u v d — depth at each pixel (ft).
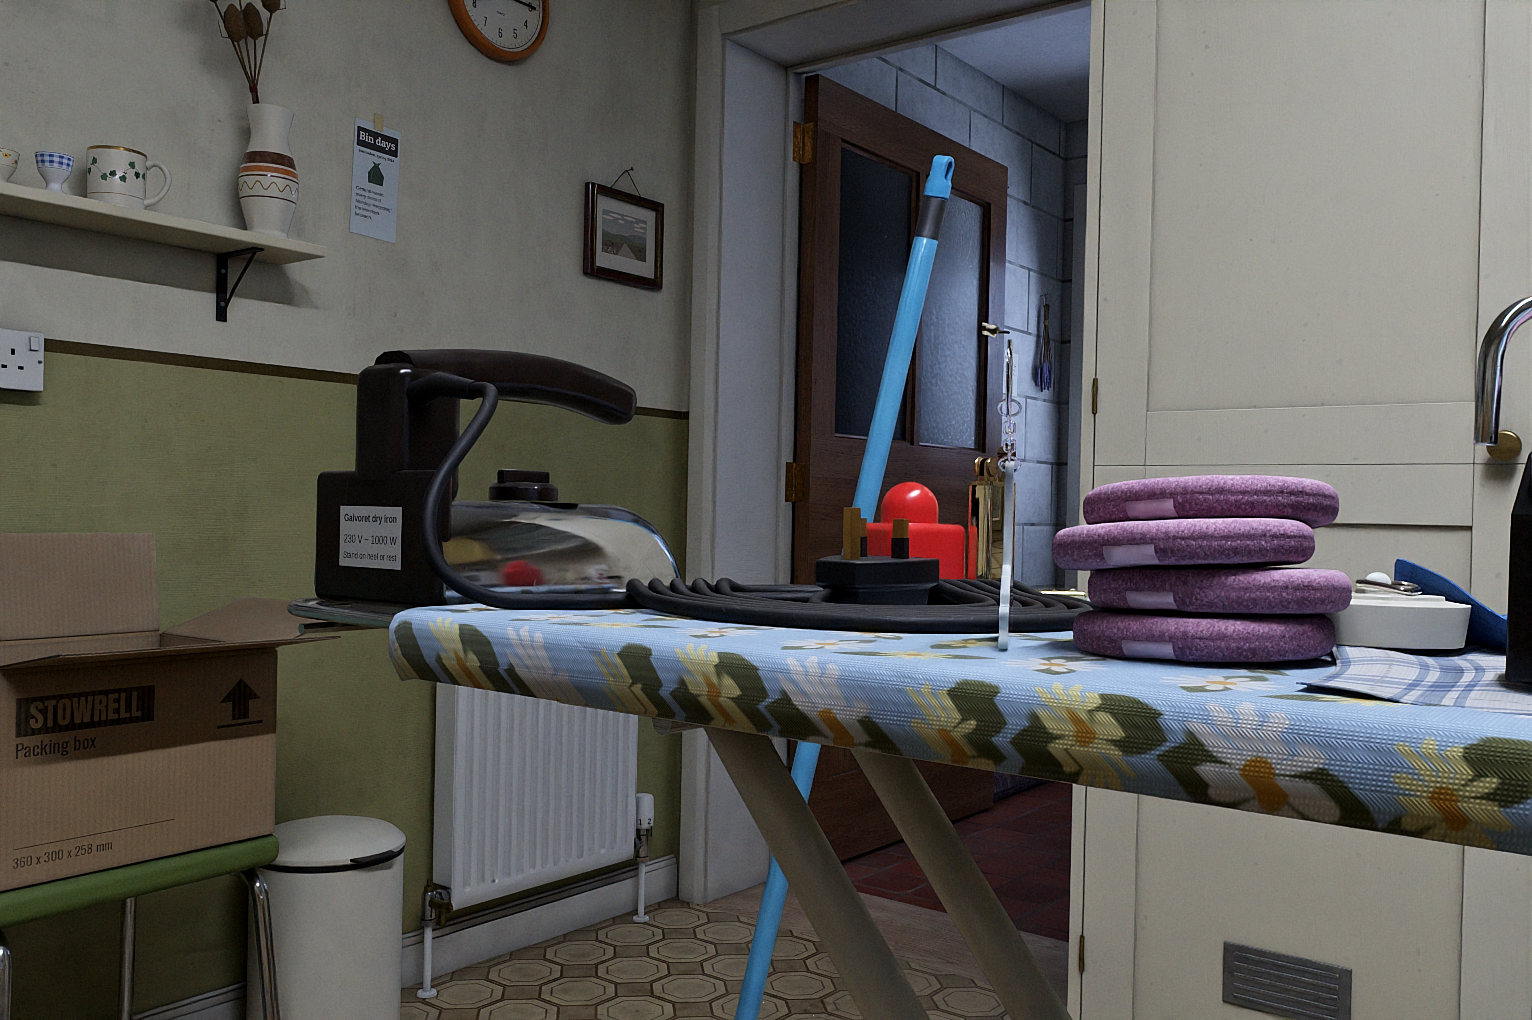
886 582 1.794
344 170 7.560
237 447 7.063
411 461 2.031
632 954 8.655
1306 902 5.412
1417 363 5.168
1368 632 1.357
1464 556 5.058
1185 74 5.758
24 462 6.192
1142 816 5.852
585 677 1.459
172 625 6.792
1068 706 1.099
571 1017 7.562
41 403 6.248
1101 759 1.081
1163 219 5.815
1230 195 5.631
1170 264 5.793
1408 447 5.163
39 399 6.240
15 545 5.753
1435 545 5.122
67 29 6.306
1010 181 14.312
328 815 7.162
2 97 6.080
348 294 7.600
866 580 1.779
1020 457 14.656
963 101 13.427
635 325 9.558
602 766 8.990
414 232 7.964
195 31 6.822
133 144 6.575
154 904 6.748
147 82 6.625
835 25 9.449
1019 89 14.263
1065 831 12.322
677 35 9.859
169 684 5.283
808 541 10.482
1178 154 5.775
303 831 6.812
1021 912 9.764
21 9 6.138
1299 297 5.449
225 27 6.613
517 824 8.345
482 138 8.373
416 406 2.032
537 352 8.793
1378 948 5.238
